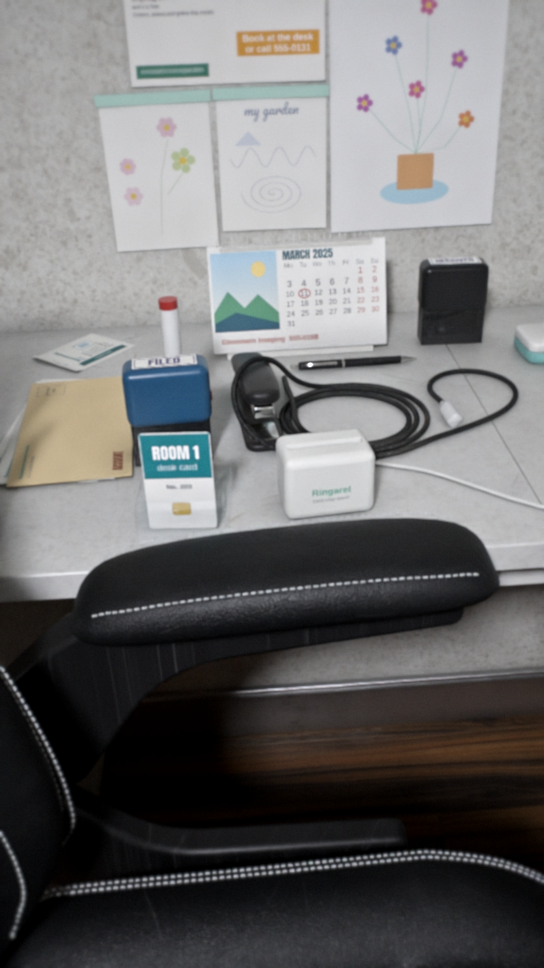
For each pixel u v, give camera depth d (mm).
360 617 568
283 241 982
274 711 1464
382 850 690
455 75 989
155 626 565
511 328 1069
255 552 588
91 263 1072
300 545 590
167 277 1087
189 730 1475
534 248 1098
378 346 1034
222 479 784
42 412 901
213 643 611
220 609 562
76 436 853
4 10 929
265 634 609
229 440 846
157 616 564
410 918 600
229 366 997
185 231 1057
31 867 536
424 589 565
